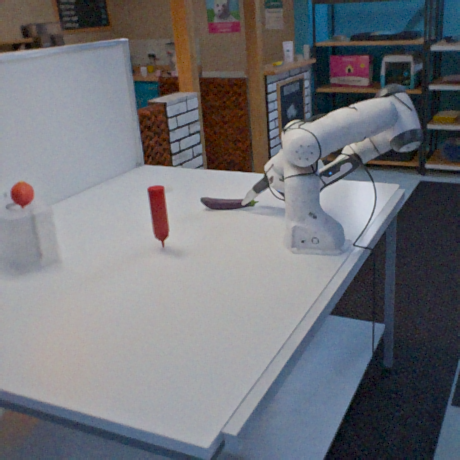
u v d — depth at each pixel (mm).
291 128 1721
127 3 6985
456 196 4962
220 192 2430
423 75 5295
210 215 2173
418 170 5622
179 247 1901
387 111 1703
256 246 1878
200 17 6659
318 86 6016
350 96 6264
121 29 7147
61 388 1222
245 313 1479
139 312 1509
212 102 5071
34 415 1232
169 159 3708
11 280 1726
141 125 3429
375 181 5478
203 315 1479
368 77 5653
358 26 5973
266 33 6403
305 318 1447
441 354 2813
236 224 2072
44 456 1980
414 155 5861
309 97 5819
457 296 3339
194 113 3925
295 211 1799
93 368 1284
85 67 2484
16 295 1633
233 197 2360
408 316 3158
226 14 6516
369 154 1929
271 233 1977
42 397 1196
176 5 3761
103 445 2016
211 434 1070
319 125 1697
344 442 2289
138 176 2719
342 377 2312
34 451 2004
